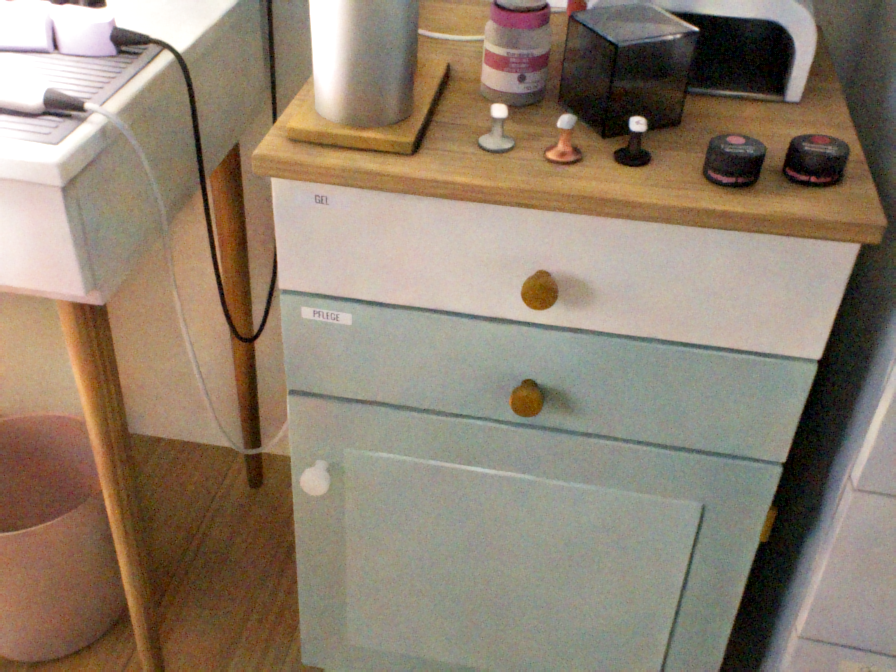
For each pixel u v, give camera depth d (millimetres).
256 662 1311
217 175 1232
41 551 1181
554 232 800
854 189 777
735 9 874
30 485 1364
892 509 893
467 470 964
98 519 1225
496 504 983
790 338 819
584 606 1045
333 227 834
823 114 890
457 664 1146
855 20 1091
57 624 1269
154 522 1500
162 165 957
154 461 1604
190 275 1445
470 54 987
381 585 1085
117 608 1349
